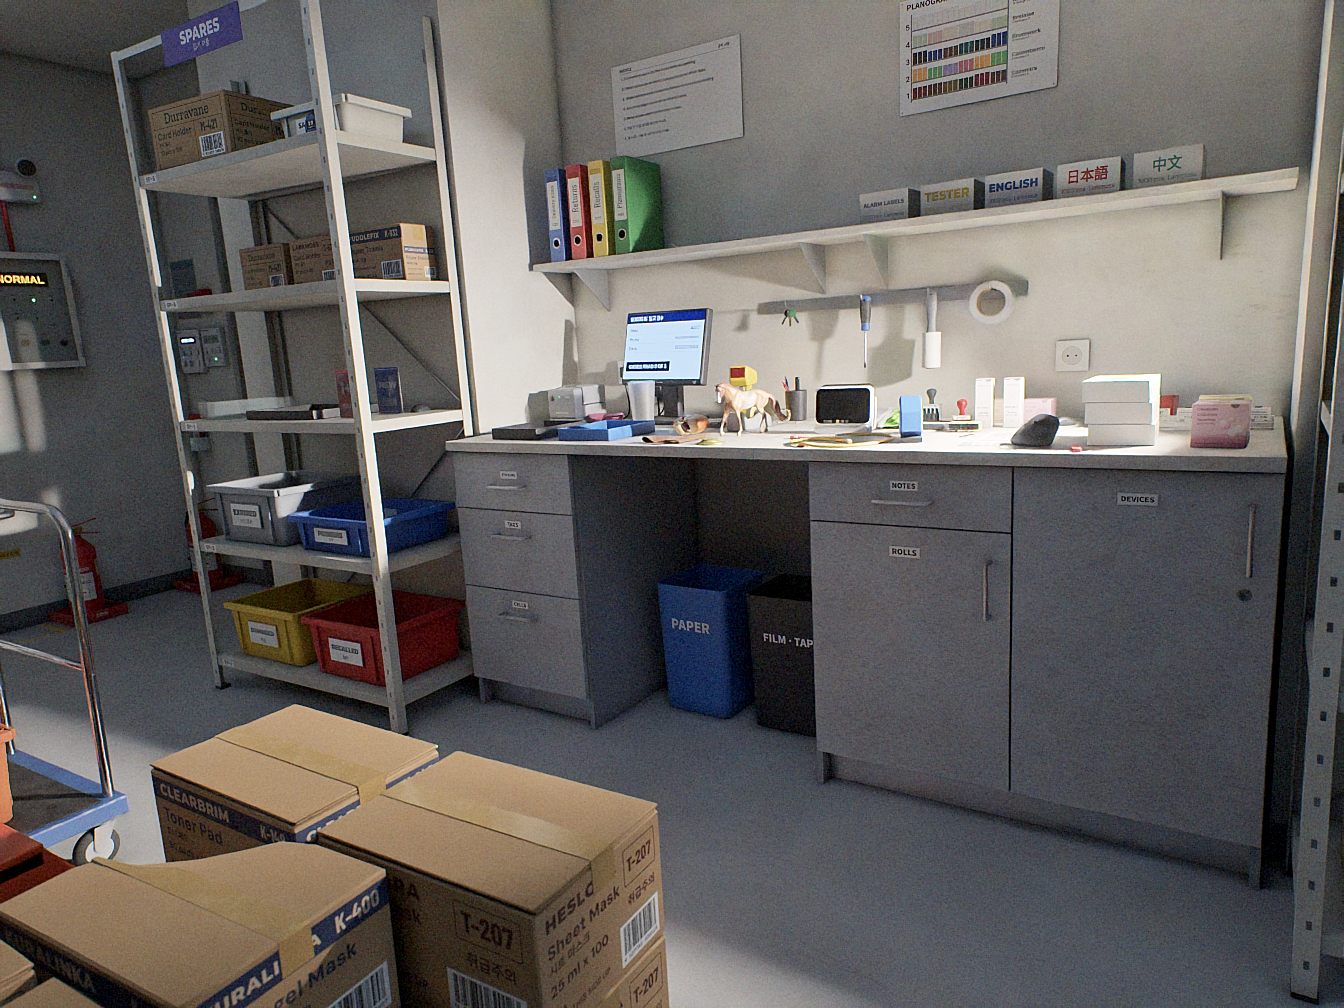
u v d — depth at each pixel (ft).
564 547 8.848
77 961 3.365
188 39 8.924
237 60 10.871
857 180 8.921
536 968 3.484
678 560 10.338
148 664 12.054
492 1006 3.668
